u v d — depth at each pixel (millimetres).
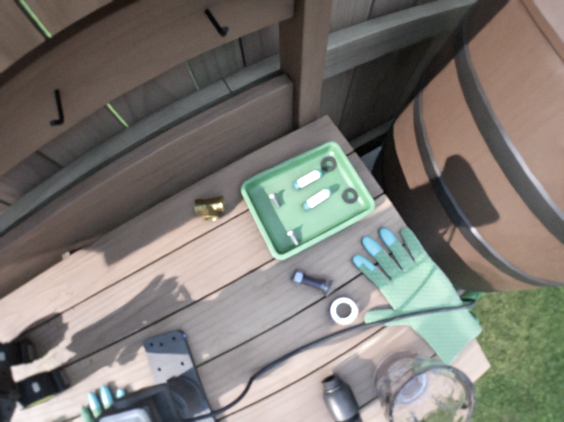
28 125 220
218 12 246
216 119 395
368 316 385
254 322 395
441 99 386
